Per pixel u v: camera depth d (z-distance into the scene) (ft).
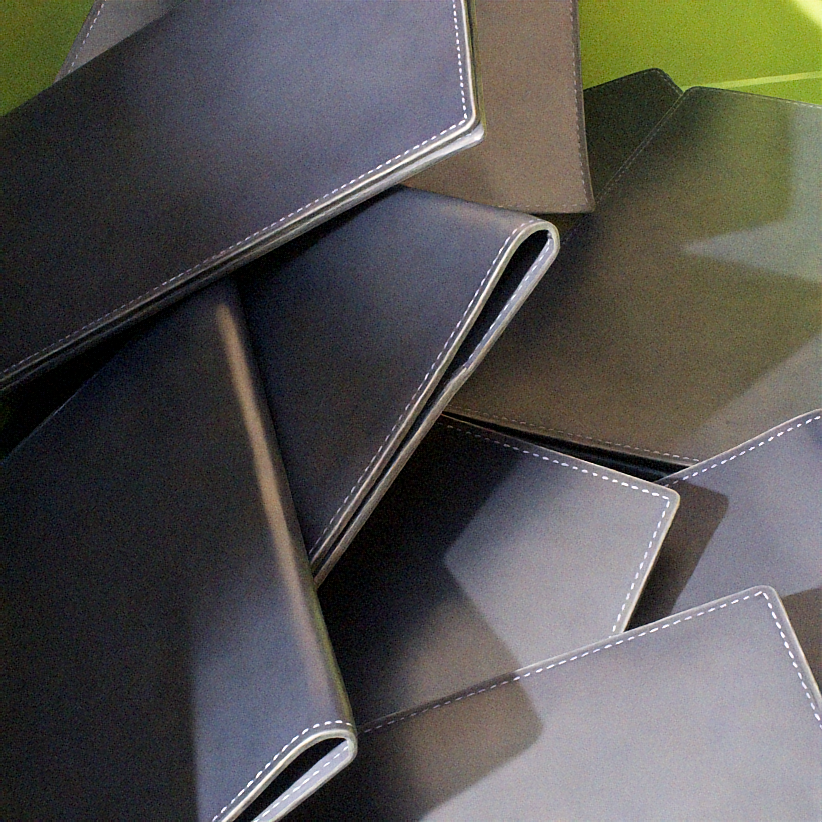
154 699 1.386
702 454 1.663
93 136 1.787
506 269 1.466
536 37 1.916
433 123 1.543
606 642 1.432
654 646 1.421
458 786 1.404
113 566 1.511
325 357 1.524
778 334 1.770
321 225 1.620
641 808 1.373
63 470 1.637
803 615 1.484
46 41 2.129
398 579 1.501
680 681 1.405
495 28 1.911
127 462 1.578
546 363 1.766
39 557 1.587
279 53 1.694
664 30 2.204
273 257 1.654
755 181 1.947
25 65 2.142
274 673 1.302
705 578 1.505
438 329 1.439
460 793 1.402
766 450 1.555
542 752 1.403
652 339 1.781
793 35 2.225
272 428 1.489
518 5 1.913
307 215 1.579
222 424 1.501
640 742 1.392
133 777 1.356
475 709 1.428
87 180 1.760
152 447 1.563
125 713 1.401
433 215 1.514
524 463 1.517
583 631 1.454
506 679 1.435
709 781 1.371
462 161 1.913
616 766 1.388
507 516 1.503
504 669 1.455
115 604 1.482
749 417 1.690
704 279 1.840
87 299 1.674
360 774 1.423
